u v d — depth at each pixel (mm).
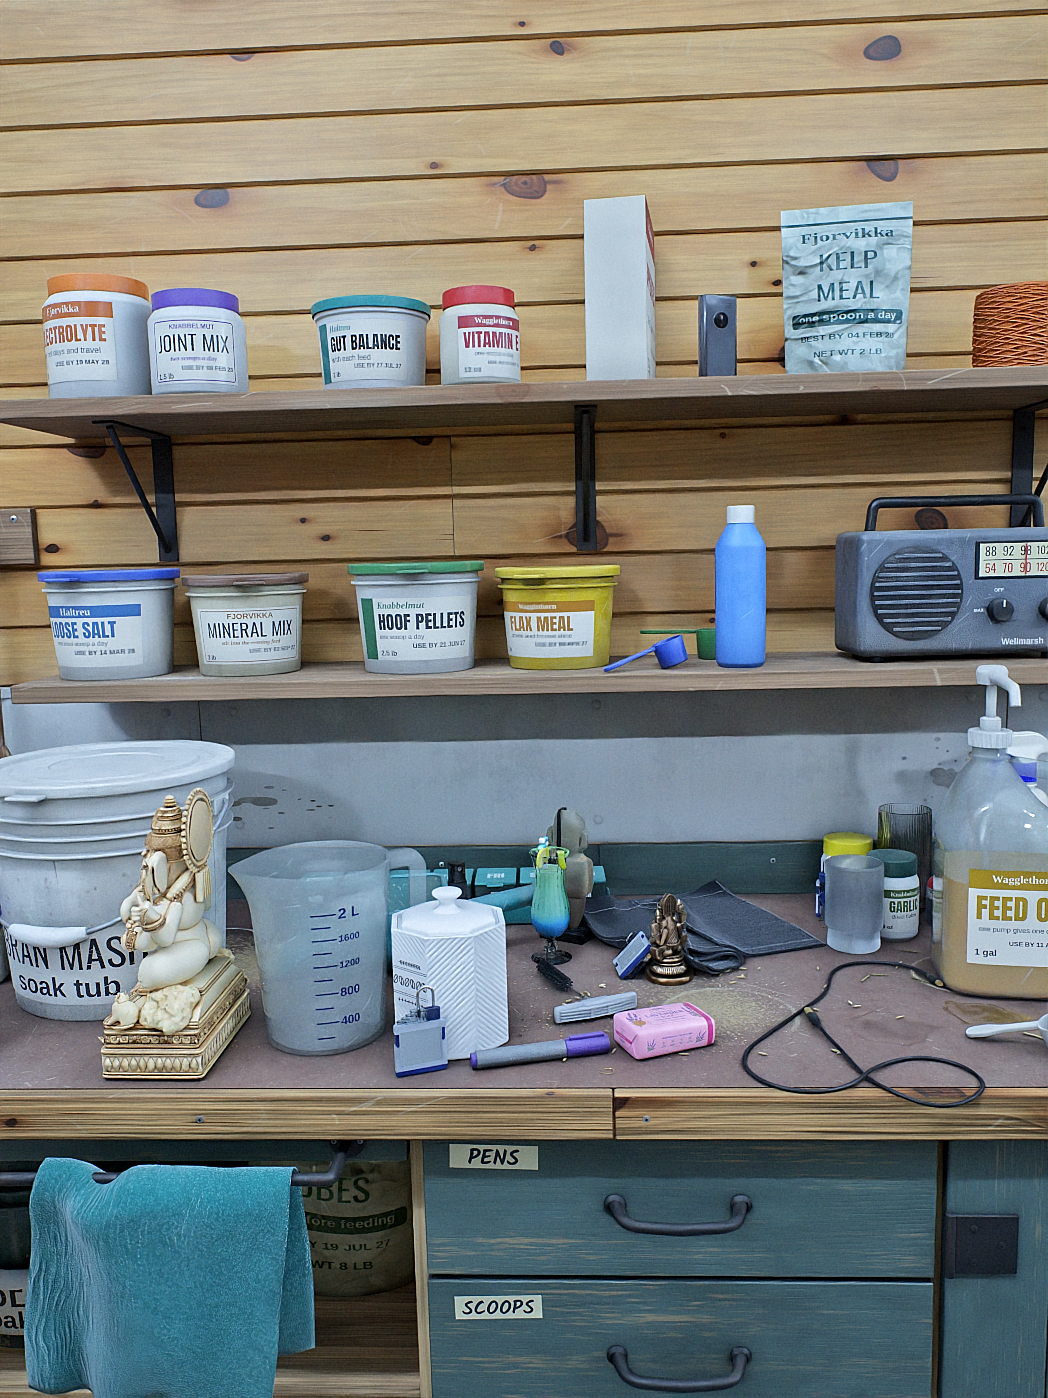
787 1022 1180
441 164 1518
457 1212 1079
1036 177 1485
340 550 1595
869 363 1375
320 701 1622
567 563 1582
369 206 1529
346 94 1511
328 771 1635
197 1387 1028
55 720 1644
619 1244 1075
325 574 1600
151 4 1507
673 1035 1104
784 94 1489
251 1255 1020
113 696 1397
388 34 1498
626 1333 1088
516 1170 1070
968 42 1467
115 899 1208
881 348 1375
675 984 1285
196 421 1423
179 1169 1028
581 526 1569
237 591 1414
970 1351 1074
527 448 1563
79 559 1614
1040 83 1474
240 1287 1023
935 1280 1087
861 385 1305
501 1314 1090
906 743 1590
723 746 1603
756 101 1488
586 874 1420
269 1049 1147
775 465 1550
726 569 1374
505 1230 1079
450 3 1489
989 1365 1075
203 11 1505
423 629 1400
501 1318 1092
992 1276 1062
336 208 1531
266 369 1565
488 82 1501
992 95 1474
